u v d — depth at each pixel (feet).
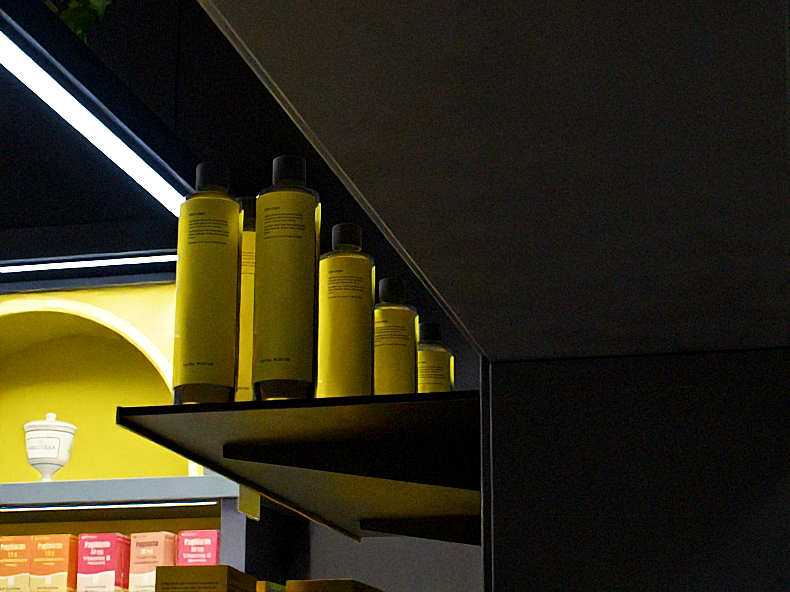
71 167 15.168
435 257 2.244
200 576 3.288
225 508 12.828
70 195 15.092
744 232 2.134
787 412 2.694
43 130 15.343
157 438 3.559
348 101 1.712
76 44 9.739
